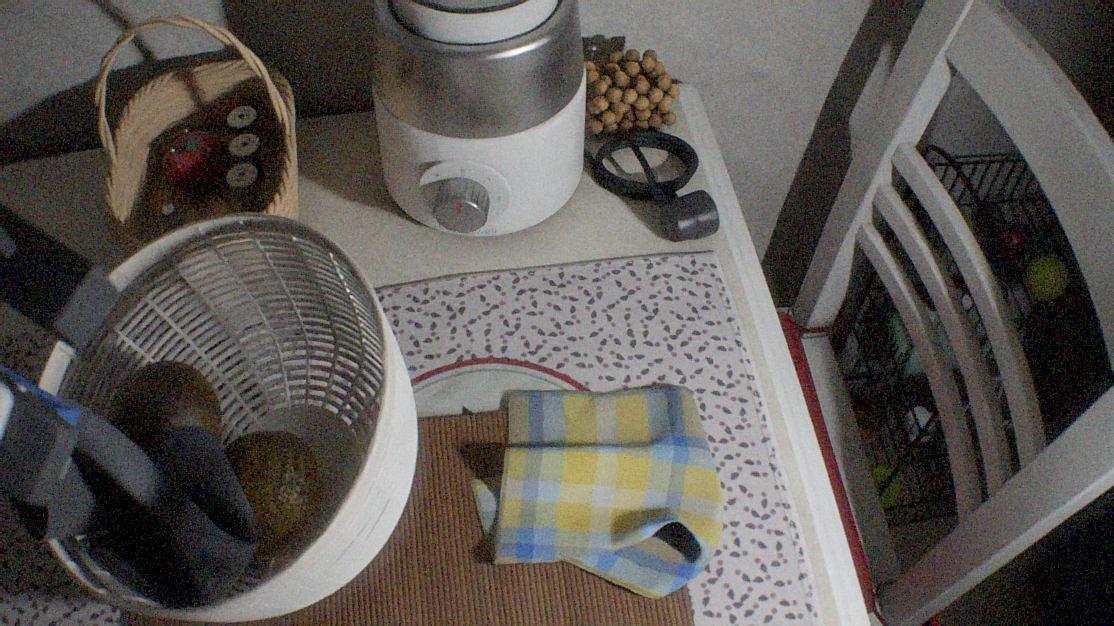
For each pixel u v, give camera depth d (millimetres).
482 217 683
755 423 661
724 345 698
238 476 538
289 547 566
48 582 579
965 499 745
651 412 658
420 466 636
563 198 750
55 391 545
